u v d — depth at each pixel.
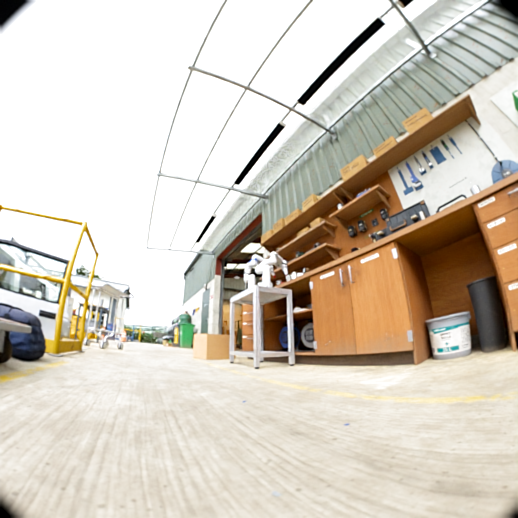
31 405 0.258
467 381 0.469
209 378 1.158
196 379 1.091
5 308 0.600
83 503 0.091
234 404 0.640
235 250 6.376
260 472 0.238
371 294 1.420
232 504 0.158
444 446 0.199
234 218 5.987
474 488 0.084
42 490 0.075
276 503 0.161
